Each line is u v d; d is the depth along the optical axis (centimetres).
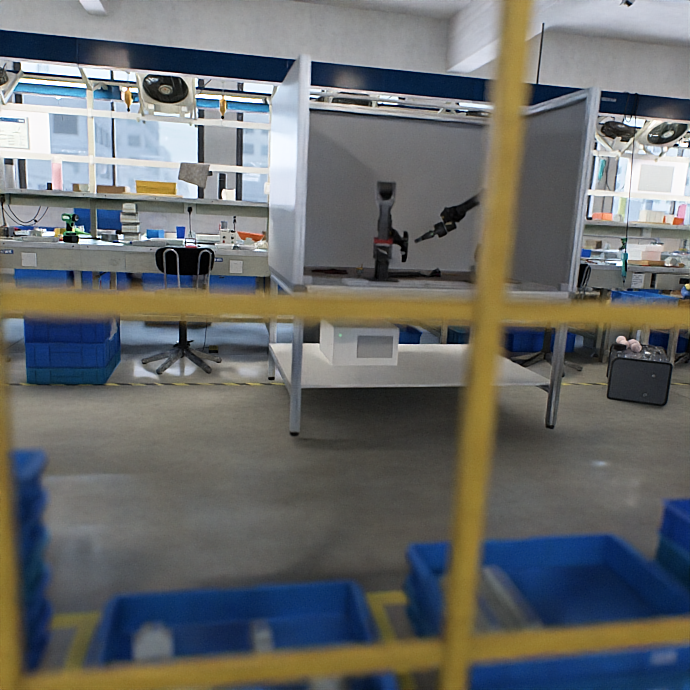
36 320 345.6
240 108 545.6
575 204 302.4
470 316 96.9
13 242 403.7
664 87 897.6
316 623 157.1
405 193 390.3
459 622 107.1
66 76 515.1
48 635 147.7
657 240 945.5
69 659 141.9
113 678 97.9
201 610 154.0
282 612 158.4
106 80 521.3
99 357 358.4
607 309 101.2
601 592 160.6
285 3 780.1
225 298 89.2
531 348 519.7
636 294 485.7
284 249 304.4
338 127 373.2
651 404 378.5
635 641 116.4
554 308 99.3
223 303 89.3
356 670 106.1
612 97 470.8
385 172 384.9
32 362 352.0
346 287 280.0
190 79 433.9
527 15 88.3
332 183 379.2
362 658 105.9
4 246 405.0
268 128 486.2
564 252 318.5
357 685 137.0
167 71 409.4
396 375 321.6
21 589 120.3
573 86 871.9
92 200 473.9
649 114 479.2
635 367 378.8
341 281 299.2
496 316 96.8
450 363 355.7
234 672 101.8
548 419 323.0
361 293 282.2
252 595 155.8
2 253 405.5
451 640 107.6
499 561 167.7
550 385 321.3
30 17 731.1
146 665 100.4
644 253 539.9
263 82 422.1
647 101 476.7
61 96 516.6
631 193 555.6
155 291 87.2
